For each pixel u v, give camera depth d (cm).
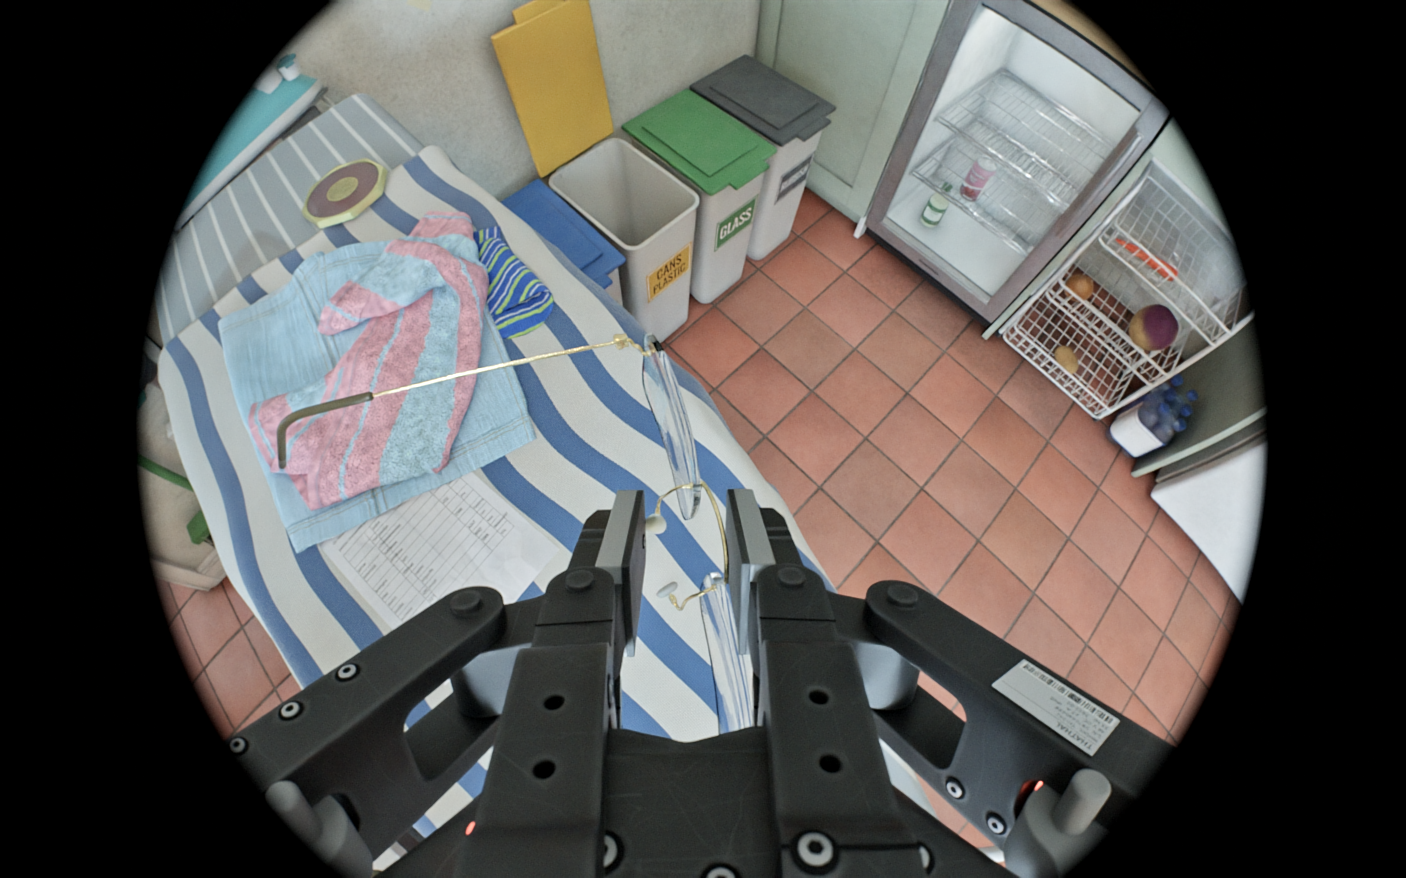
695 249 129.4
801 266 156.6
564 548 37.3
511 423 40.5
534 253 46.7
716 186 106.3
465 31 78.5
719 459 39.9
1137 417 125.4
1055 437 137.6
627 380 42.5
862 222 155.2
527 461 39.7
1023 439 137.1
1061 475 133.4
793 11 118.8
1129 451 133.1
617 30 100.7
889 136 124.8
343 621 34.8
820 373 142.9
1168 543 126.5
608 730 6.0
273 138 54.9
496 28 82.1
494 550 37.1
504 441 39.9
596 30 97.2
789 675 6.0
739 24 124.2
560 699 5.8
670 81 122.9
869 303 152.1
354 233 48.0
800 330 148.0
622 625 9.5
